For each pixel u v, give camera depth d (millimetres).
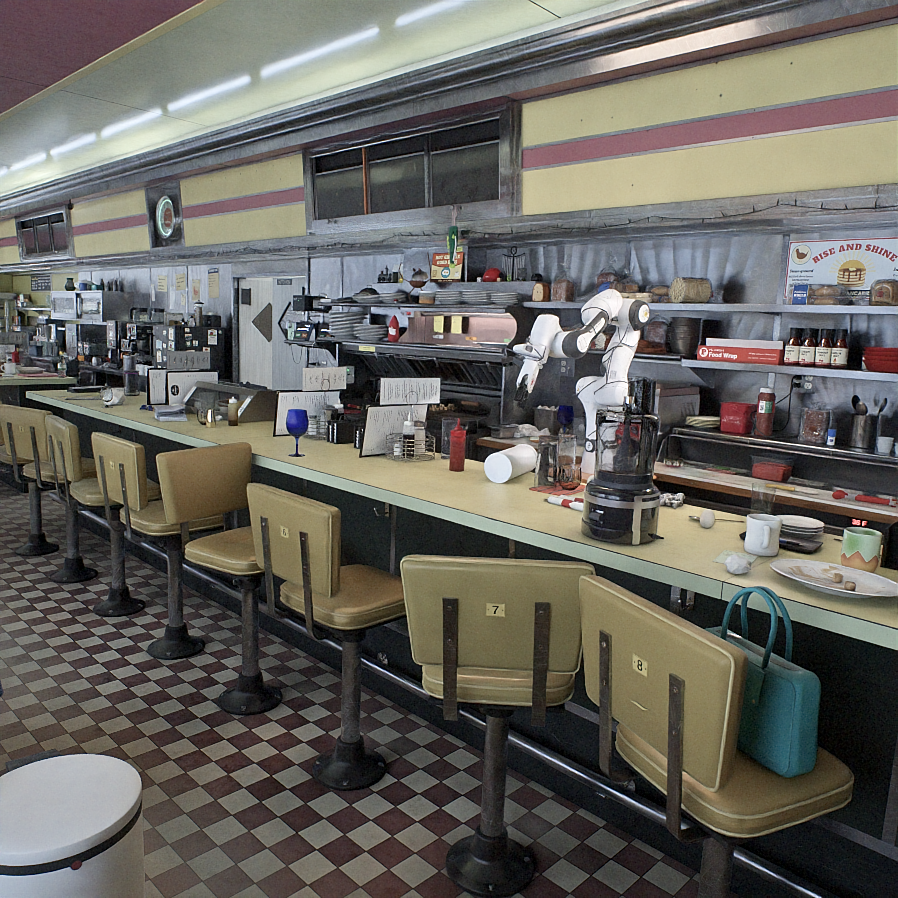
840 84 3002
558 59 3256
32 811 1361
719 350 3607
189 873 2057
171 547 3339
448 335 5015
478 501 2475
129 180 6410
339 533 2136
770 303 3744
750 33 2724
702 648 1291
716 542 2099
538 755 2335
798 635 1892
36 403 6210
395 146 4897
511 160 4161
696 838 1420
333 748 2700
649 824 2245
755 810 1382
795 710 1435
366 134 4972
